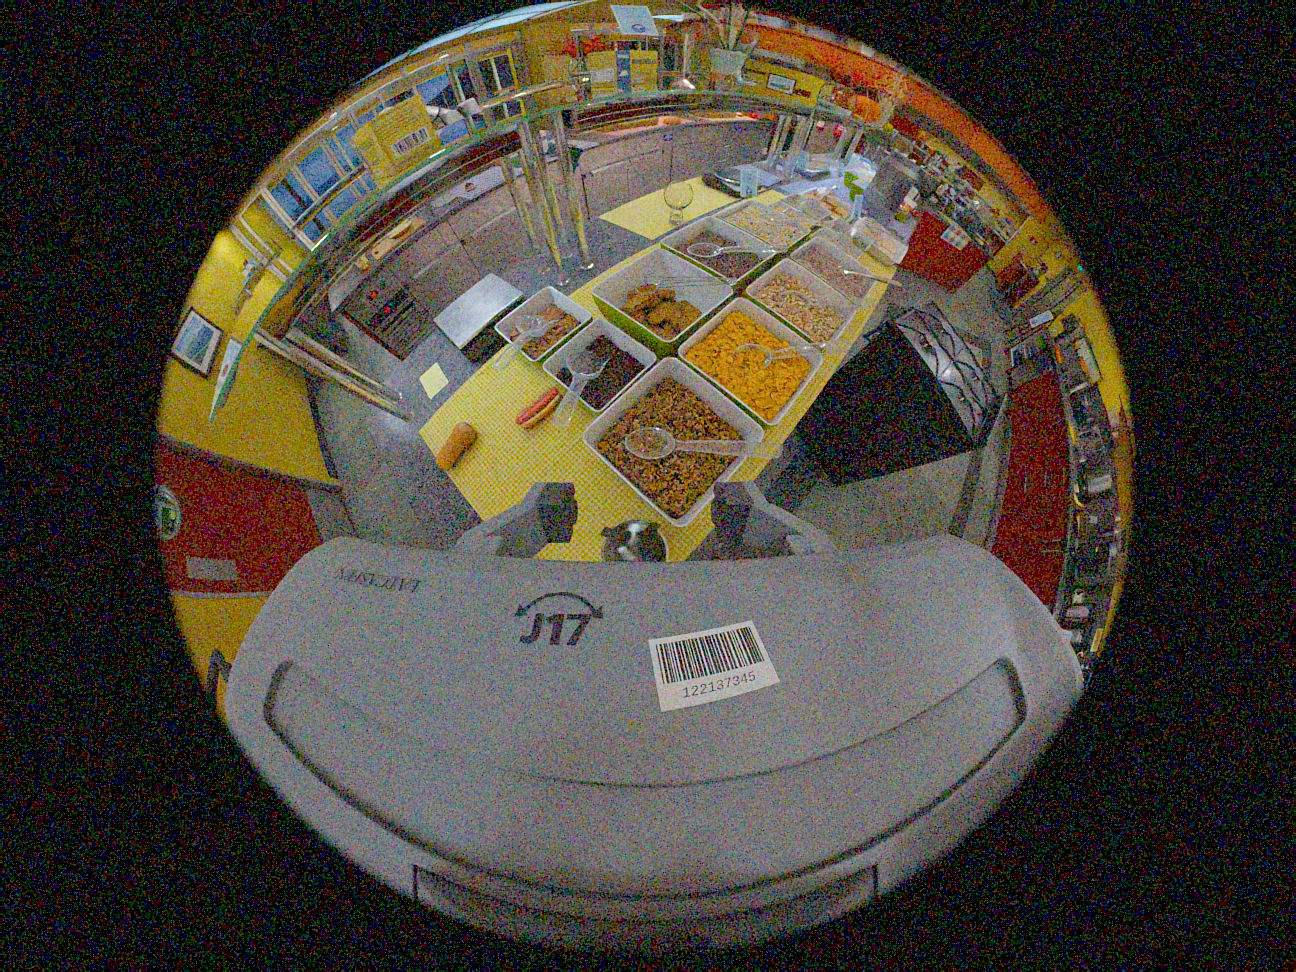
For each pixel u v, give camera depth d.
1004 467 1.474
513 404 0.637
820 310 0.608
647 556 0.545
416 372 0.669
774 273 0.621
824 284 0.590
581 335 0.585
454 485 0.595
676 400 0.554
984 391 0.624
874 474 1.143
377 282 0.961
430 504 0.585
